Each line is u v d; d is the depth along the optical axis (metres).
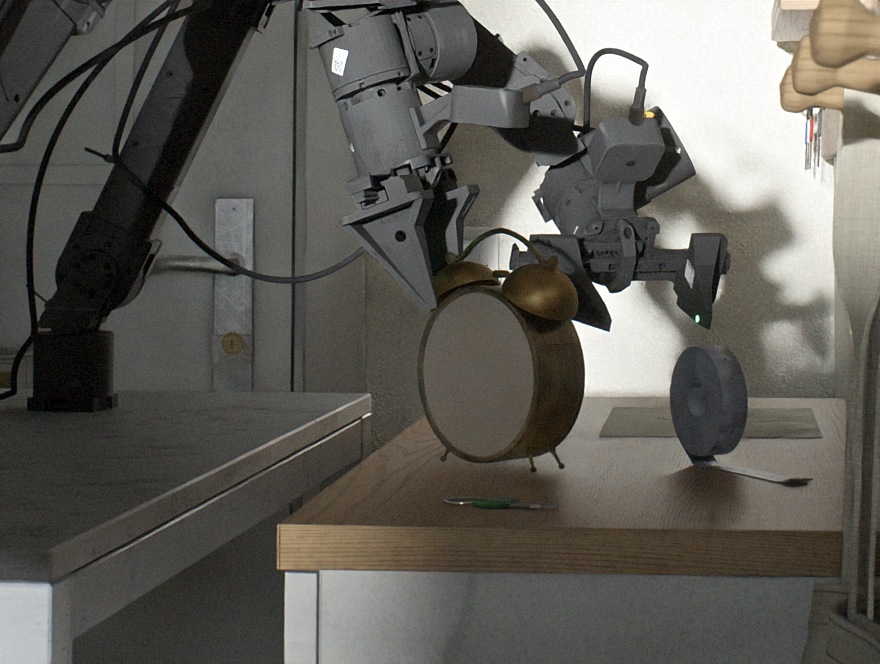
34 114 1.410
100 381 1.788
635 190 1.806
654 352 2.643
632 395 2.641
